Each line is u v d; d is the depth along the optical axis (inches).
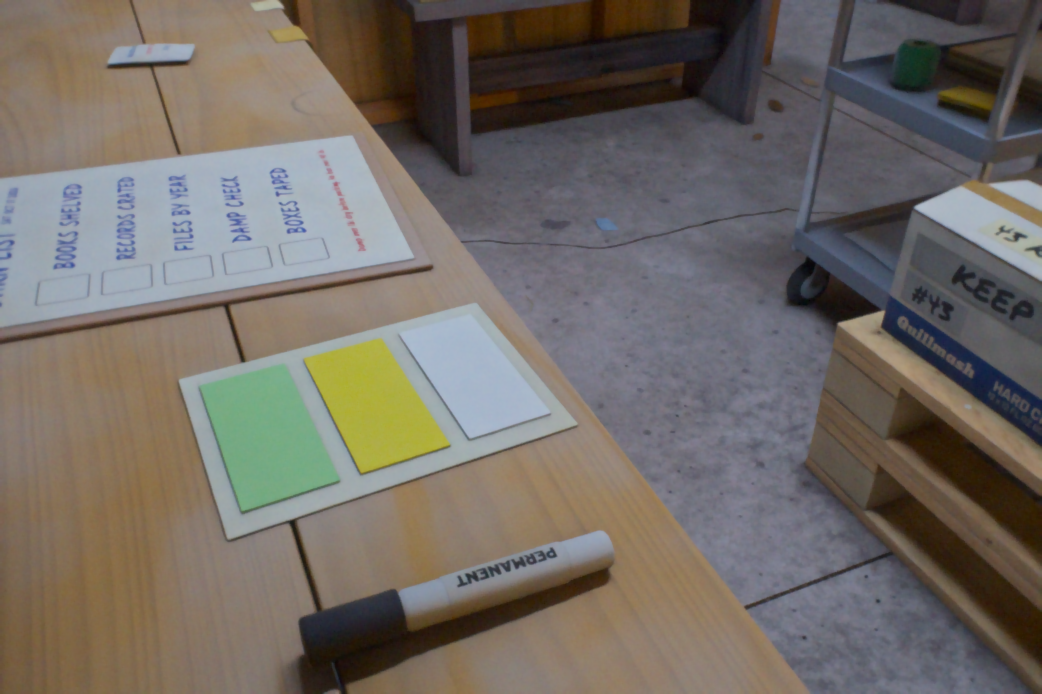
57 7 41.31
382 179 26.42
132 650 13.55
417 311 21.00
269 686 13.04
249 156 27.62
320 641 12.79
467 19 106.95
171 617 14.02
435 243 23.63
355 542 15.24
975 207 47.99
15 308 20.73
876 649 48.95
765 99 115.90
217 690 12.99
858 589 52.22
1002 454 45.04
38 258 22.58
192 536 15.37
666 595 14.33
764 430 63.51
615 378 68.39
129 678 13.16
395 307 21.14
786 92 117.90
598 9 114.86
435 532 15.42
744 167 99.19
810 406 65.66
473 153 102.43
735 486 58.99
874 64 67.80
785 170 98.51
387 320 20.70
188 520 15.67
